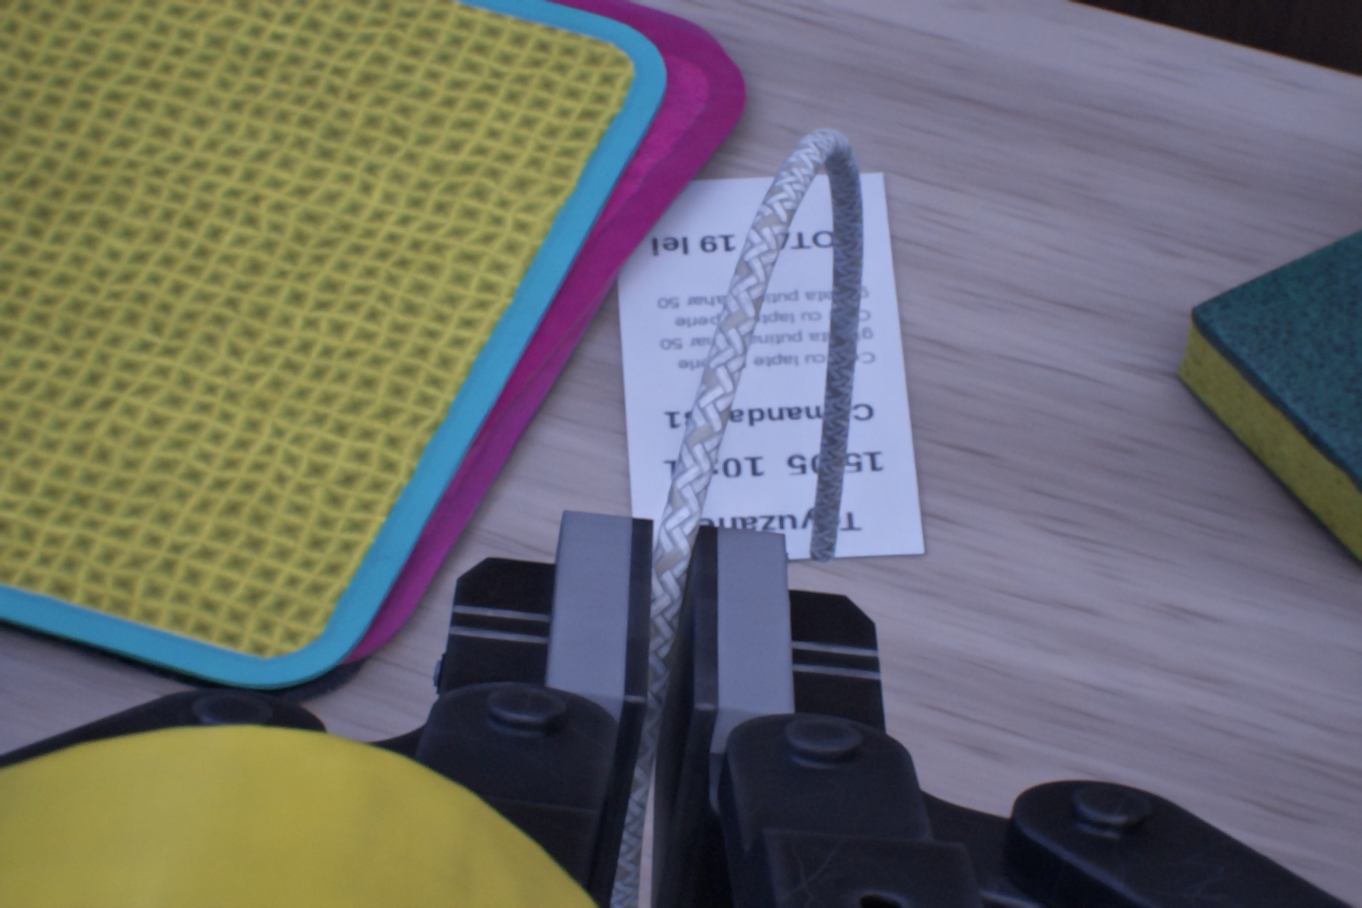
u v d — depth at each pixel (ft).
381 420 2.719
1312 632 2.653
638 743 0.880
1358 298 2.680
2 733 2.619
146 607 2.638
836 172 1.131
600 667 0.888
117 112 2.868
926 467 2.729
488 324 2.762
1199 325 2.680
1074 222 2.843
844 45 2.934
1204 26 3.484
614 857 0.893
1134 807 0.835
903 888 0.764
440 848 0.364
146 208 2.820
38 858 0.354
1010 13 2.950
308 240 2.803
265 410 2.724
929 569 2.683
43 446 2.709
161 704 0.836
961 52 2.930
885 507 2.708
